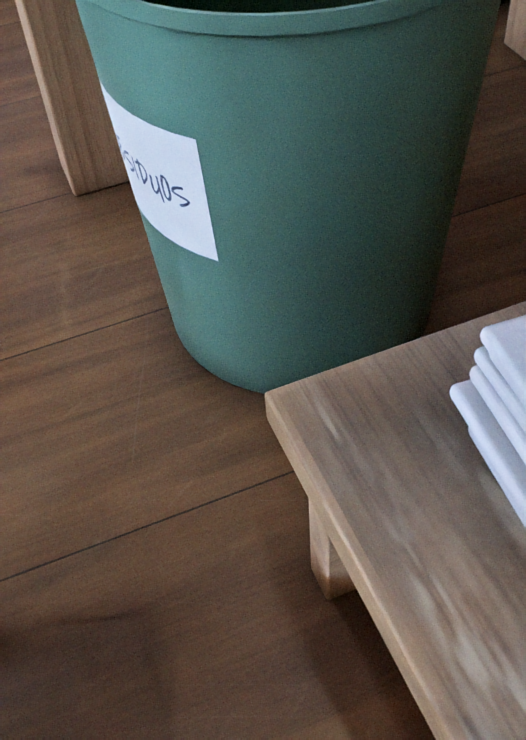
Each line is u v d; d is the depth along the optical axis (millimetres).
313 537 482
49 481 578
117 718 467
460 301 670
